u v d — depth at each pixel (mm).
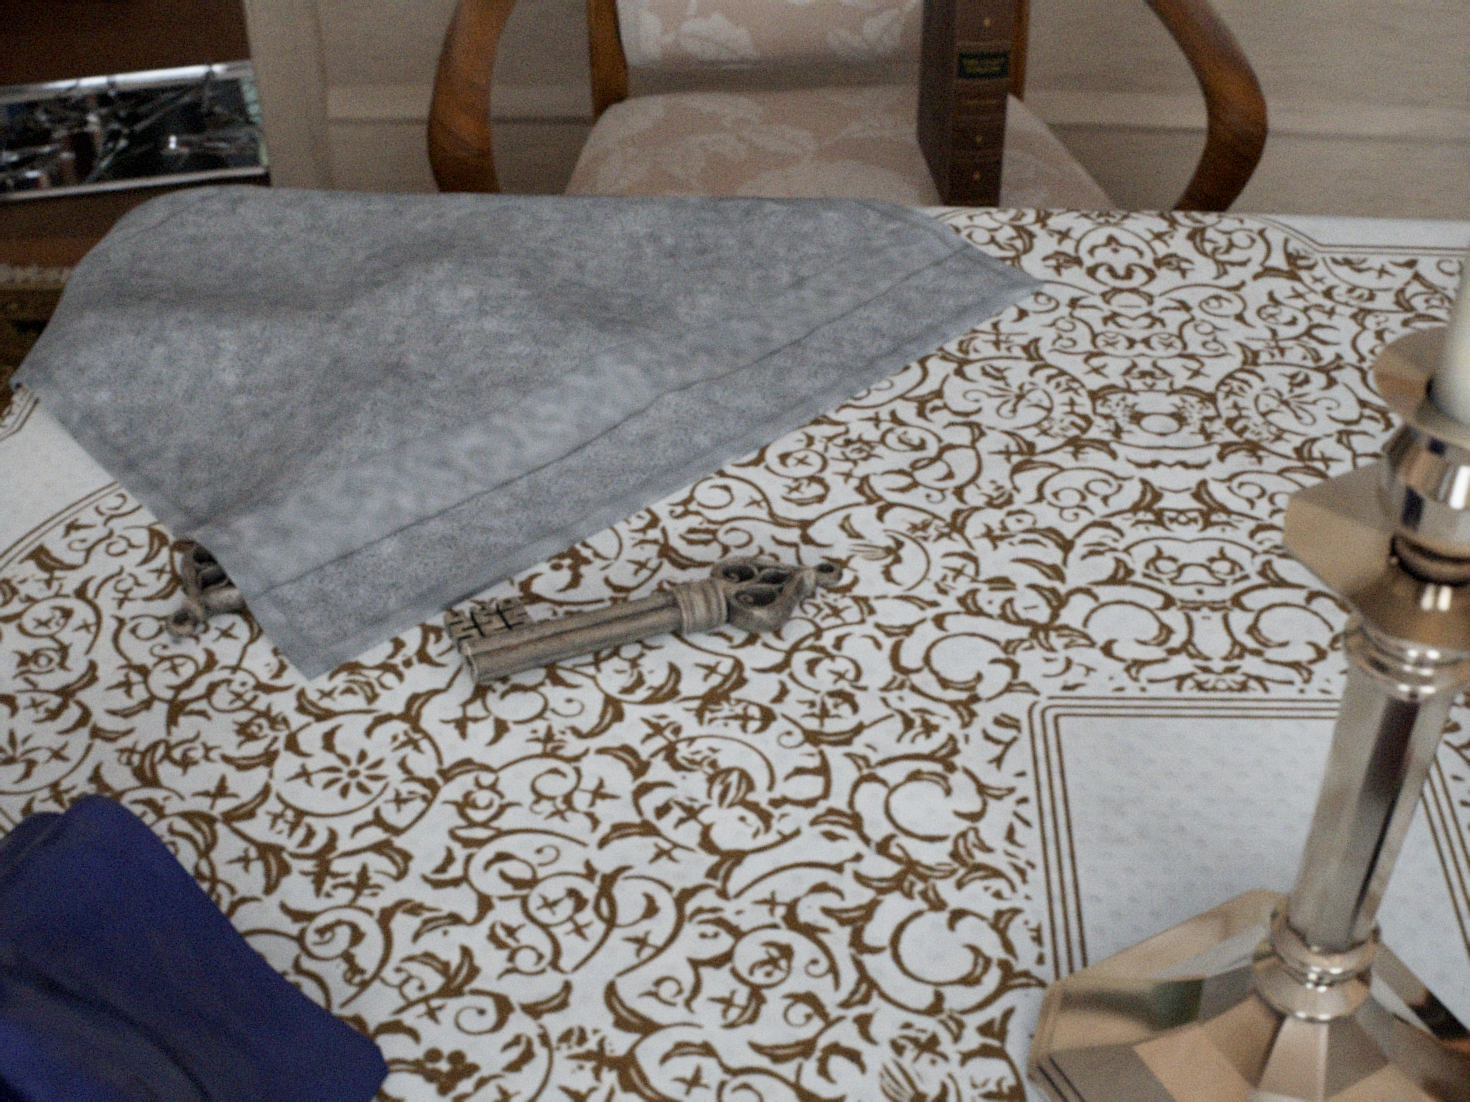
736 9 1616
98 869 511
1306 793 634
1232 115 1367
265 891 604
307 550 718
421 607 708
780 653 692
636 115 1636
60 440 800
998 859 614
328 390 795
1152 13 2193
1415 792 446
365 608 708
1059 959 581
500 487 762
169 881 530
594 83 1690
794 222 926
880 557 735
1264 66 2228
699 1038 559
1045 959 581
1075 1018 545
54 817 543
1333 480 428
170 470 777
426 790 640
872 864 613
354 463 748
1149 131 2272
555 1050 556
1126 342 853
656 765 648
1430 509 386
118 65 2920
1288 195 2318
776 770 646
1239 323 865
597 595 718
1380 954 559
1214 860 611
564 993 573
